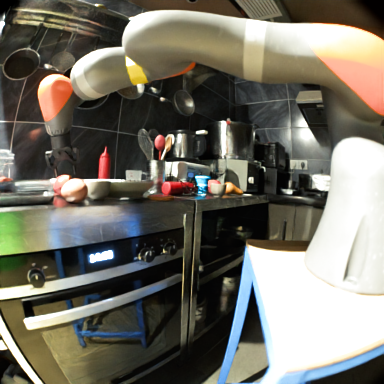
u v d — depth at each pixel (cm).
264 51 23.0
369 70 13.6
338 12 76.6
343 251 21.2
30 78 57.4
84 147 89.3
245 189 124.6
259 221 189.1
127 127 107.3
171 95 129.2
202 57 27.1
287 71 24.0
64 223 35.8
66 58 63.6
